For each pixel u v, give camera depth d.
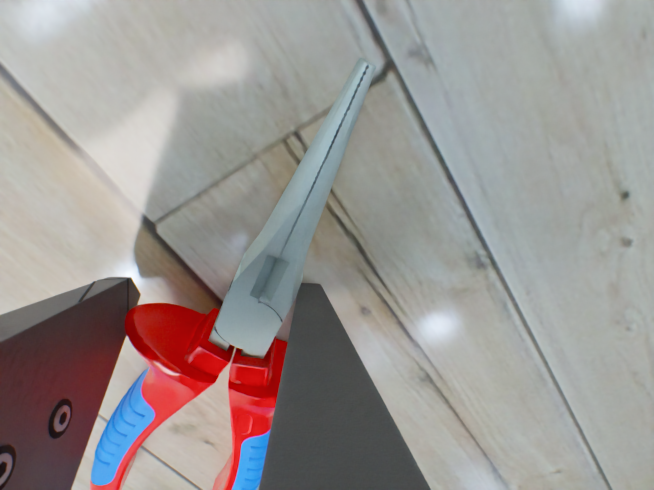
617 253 0.124
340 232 0.123
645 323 0.138
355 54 0.098
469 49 0.097
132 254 0.129
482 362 0.149
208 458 0.184
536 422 0.165
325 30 0.096
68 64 0.101
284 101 0.104
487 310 0.137
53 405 0.089
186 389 0.124
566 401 0.158
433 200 0.117
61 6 0.095
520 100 0.103
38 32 0.098
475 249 0.125
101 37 0.098
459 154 0.110
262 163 0.113
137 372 0.157
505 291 0.133
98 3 0.095
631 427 0.165
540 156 0.110
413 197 0.117
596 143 0.108
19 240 0.128
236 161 0.113
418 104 0.104
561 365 0.149
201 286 0.135
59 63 0.101
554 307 0.135
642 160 0.110
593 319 0.137
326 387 0.062
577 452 0.174
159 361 0.118
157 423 0.138
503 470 0.182
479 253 0.126
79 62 0.101
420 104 0.104
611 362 0.147
